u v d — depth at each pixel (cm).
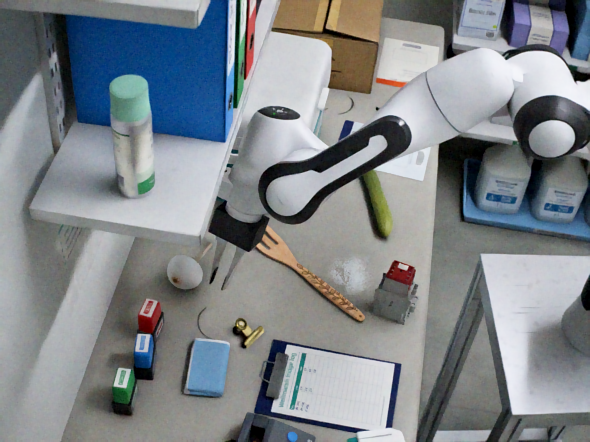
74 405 146.6
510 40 247.5
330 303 166.0
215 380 150.0
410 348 159.8
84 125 119.5
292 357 156.4
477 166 324.0
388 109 126.8
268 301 165.4
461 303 281.1
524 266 175.3
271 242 174.7
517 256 177.1
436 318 276.3
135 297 163.9
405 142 125.4
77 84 114.6
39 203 108.8
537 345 161.6
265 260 172.4
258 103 166.6
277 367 153.7
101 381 150.5
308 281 168.6
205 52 107.7
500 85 121.7
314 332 161.1
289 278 169.6
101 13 84.3
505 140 270.9
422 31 231.8
